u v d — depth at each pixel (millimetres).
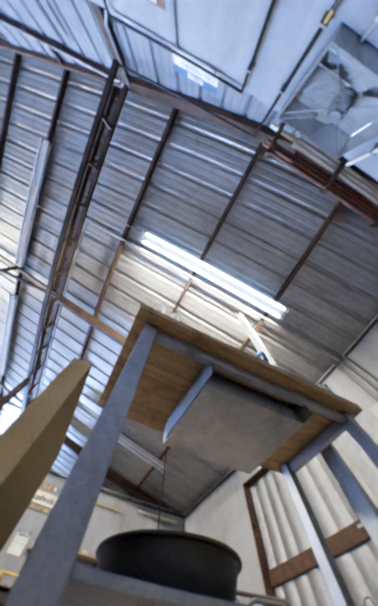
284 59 1274
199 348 776
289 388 827
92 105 2815
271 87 1527
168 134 2617
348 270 2407
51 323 3687
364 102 1315
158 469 3856
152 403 887
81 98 2835
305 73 1292
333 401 844
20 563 2676
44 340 4188
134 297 3337
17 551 2757
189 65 1809
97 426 319
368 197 2026
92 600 197
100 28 1750
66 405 389
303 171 1978
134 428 4025
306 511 793
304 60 1217
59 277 3690
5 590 2164
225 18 1203
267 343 2899
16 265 3799
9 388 5010
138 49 1901
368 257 2315
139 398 880
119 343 3291
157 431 3868
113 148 2878
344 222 2307
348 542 1756
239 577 2424
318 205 2346
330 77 1266
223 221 2675
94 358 3886
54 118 2958
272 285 2709
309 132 1705
